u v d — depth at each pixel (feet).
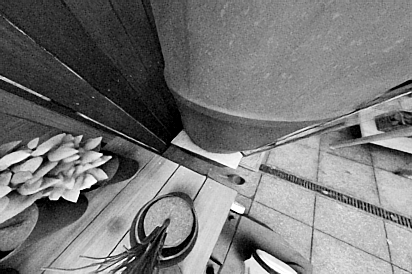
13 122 0.645
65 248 0.752
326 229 2.616
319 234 2.570
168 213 0.633
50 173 0.459
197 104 0.702
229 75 0.455
